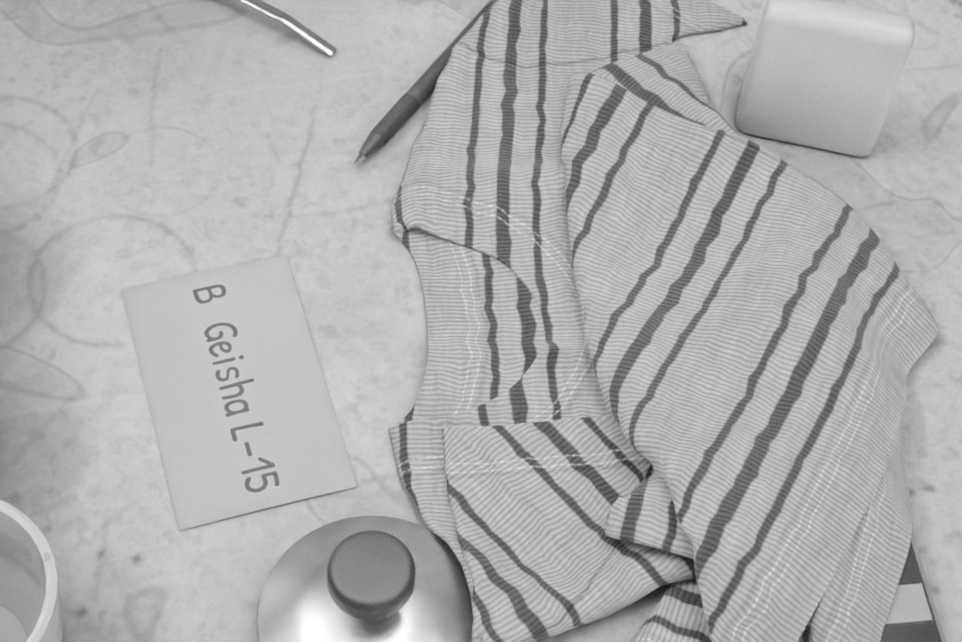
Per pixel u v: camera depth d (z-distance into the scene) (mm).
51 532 705
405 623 669
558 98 853
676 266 784
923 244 822
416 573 683
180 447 730
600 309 764
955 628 710
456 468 727
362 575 644
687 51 869
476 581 683
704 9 895
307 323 771
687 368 735
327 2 884
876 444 721
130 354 756
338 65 860
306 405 746
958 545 731
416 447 731
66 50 852
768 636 664
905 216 831
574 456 735
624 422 720
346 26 875
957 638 707
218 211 803
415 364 763
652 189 802
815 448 709
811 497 693
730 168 808
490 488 723
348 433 741
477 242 799
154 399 743
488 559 697
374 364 762
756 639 663
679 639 681
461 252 797
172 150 822
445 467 727
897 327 776
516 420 746
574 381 760
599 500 723
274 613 676
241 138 829
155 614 688
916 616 691
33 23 860
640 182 803
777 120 839
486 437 737
